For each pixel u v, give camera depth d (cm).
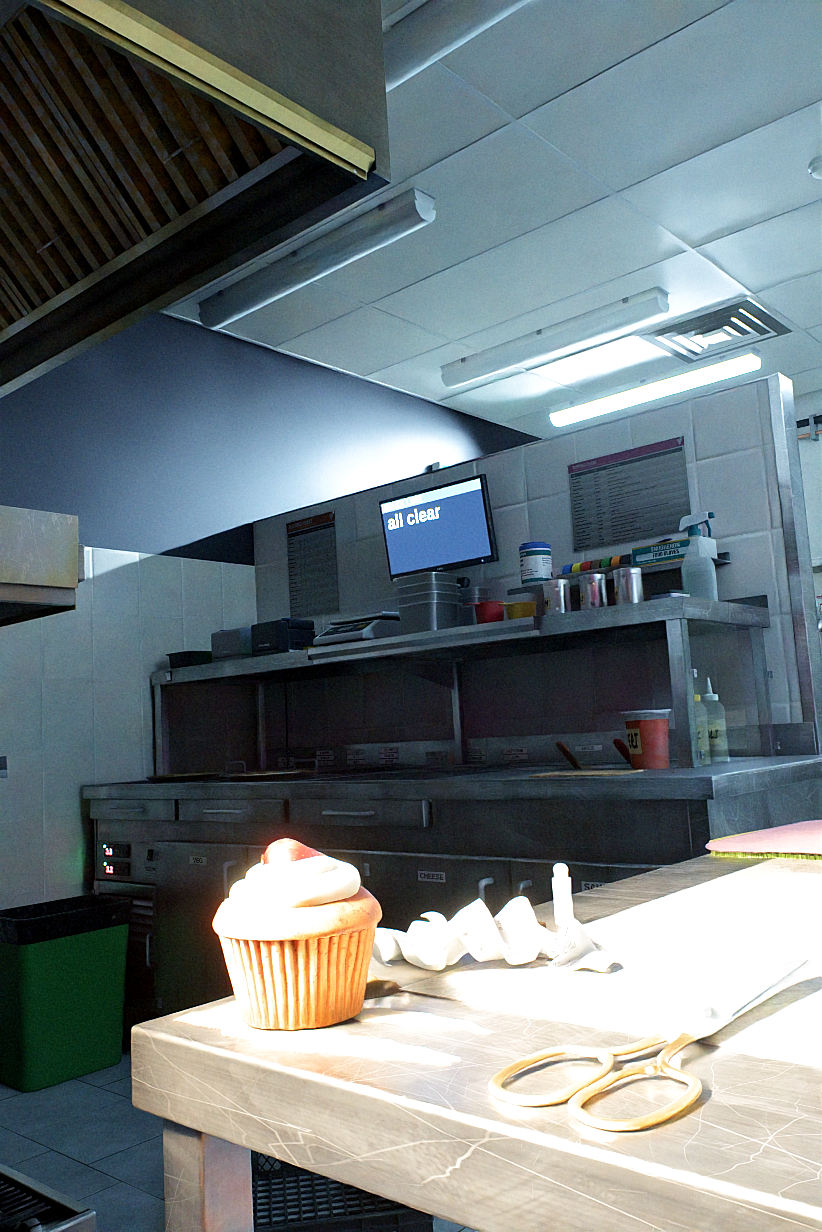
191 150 194.9
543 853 233.2
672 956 51.3
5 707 346.7
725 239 382.9
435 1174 32.6
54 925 309.8
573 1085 33.1
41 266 236.6
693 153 323.9
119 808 346.2
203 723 409.1
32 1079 301.8
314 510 416.5
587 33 264.7
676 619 244.7
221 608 423.6
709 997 43.5
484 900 233.7
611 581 320.1
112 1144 258.6
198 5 151.9
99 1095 295.9
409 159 318.2
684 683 242.3
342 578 403.1
